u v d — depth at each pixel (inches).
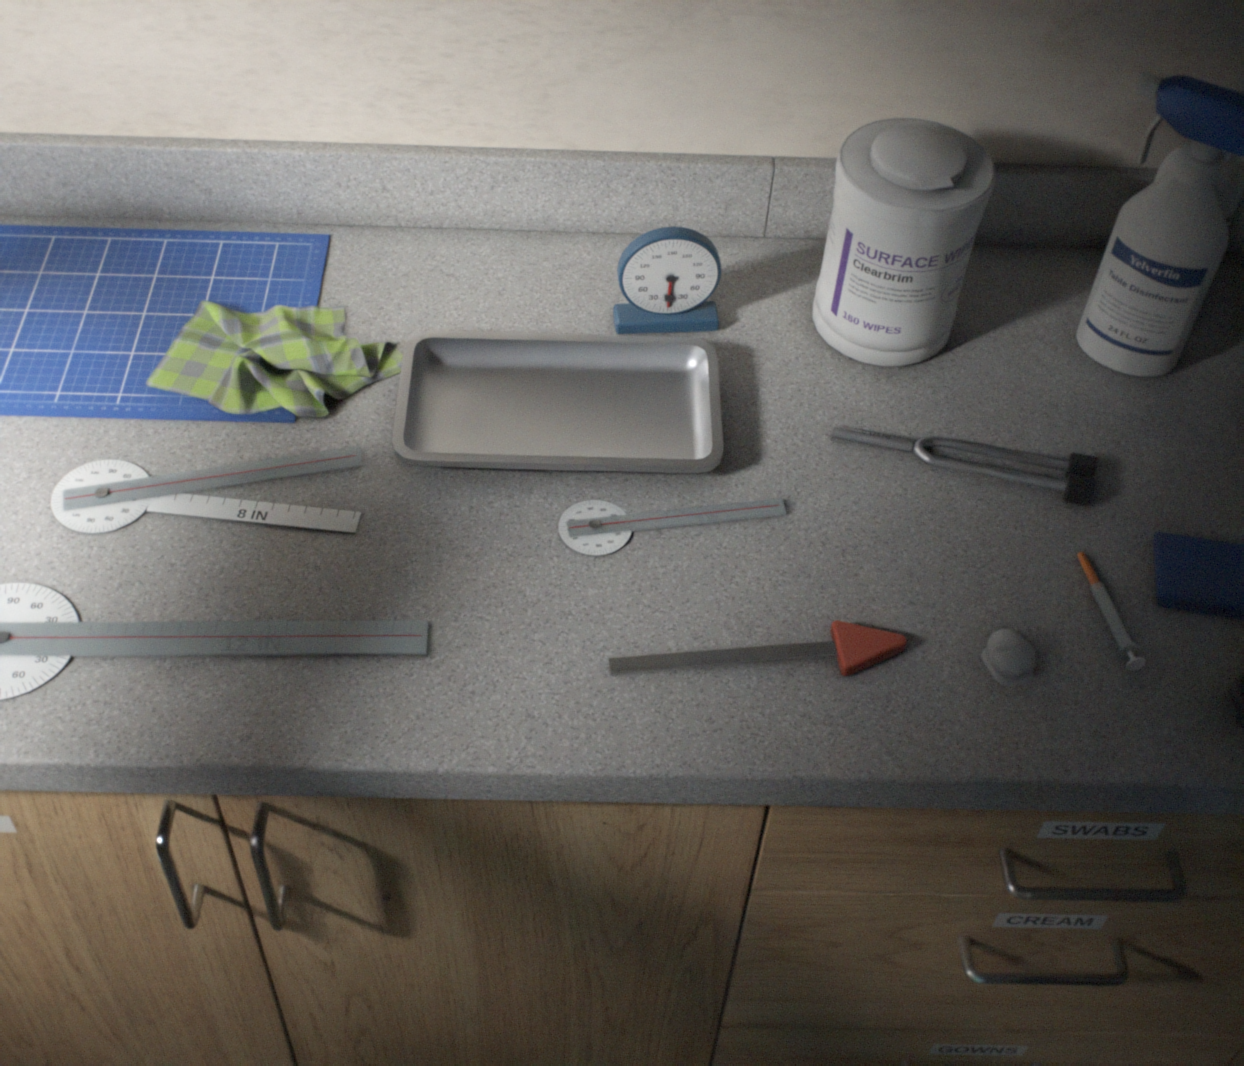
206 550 45.66
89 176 54.15
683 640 44.14
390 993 53.77
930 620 44.95
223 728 41.64
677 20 50.30
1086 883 47.60
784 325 53.15
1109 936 50.37
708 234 56.09
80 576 44.85
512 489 47.71
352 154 53.47
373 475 47.87
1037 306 54.30
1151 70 51.70
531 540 46.38
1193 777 41.75
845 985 53.25
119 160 53.64
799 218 55.53
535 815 44.48
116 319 51.95
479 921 49.58
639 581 45.50
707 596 45.23
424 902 48.59
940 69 51.68
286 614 44.23
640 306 52.08
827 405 50.65
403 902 48.59
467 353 50.97
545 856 46.32
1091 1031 56.24
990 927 49.88
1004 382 51.68
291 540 46.04
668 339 51.01
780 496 47.93
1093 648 44.50
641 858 46.41
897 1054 57.88
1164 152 54.21
